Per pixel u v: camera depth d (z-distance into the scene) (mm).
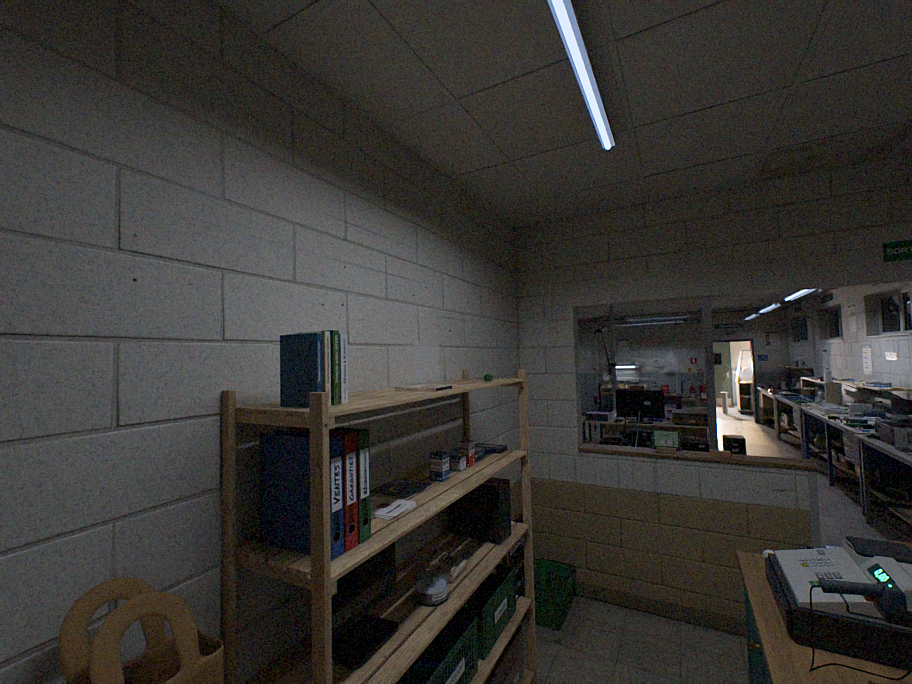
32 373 836
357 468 1181
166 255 1066
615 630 2698
